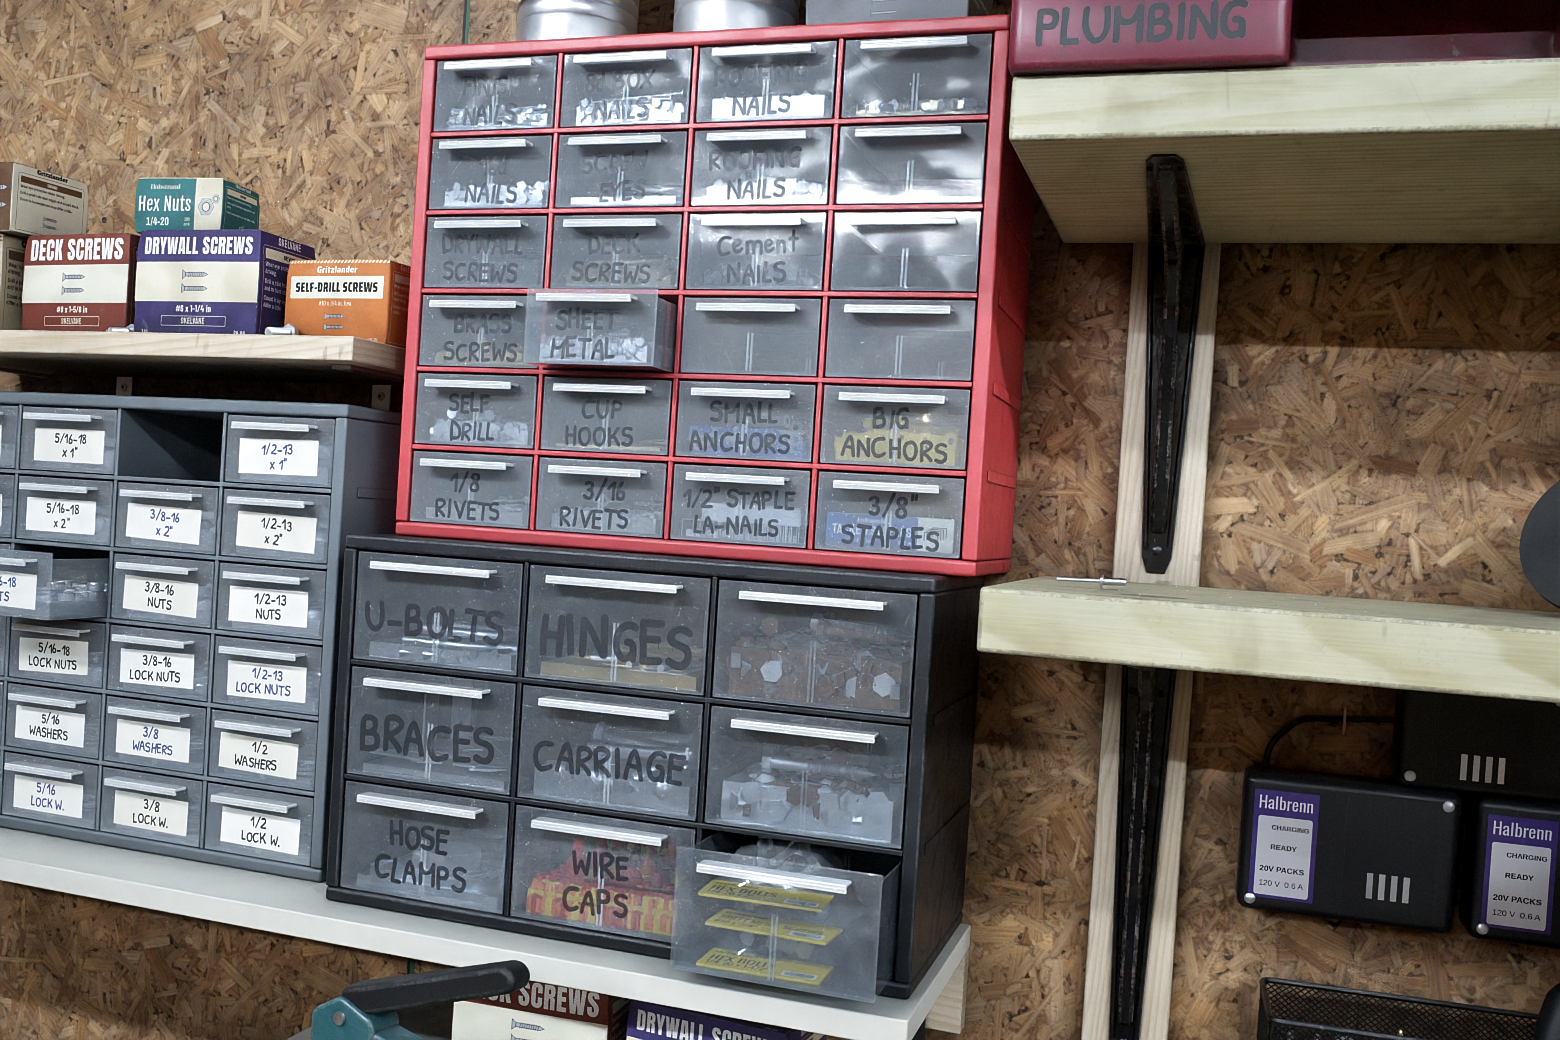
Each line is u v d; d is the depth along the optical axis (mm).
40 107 1401
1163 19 753
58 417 1234
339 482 1091
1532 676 702
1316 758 1018
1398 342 1003
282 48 1308
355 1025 882
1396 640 723
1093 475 1070
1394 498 1003
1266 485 1031
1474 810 952
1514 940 937
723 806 960
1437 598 993
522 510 1058
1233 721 1037
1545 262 973
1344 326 1014
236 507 1146
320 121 1294
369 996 882
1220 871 1039
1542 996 970
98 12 1378
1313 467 1020
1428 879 953
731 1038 943
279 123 1309
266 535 1114
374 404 1270
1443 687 715
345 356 1049
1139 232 1004
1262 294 1032
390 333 1105
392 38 1270
